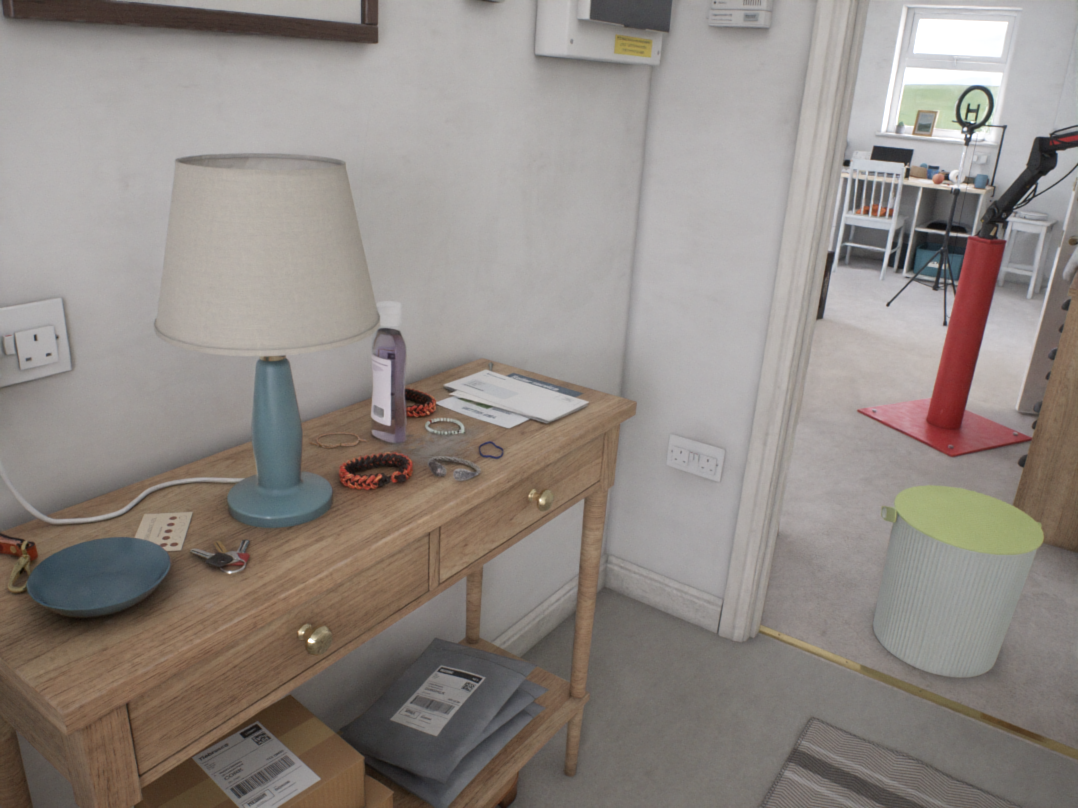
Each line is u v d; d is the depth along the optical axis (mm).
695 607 2159
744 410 1951
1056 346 3666
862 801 1635
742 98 1763
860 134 7081
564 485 1315
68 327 942
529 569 1974
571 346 1874
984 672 2030
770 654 2071
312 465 1114
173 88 972
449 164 1397
